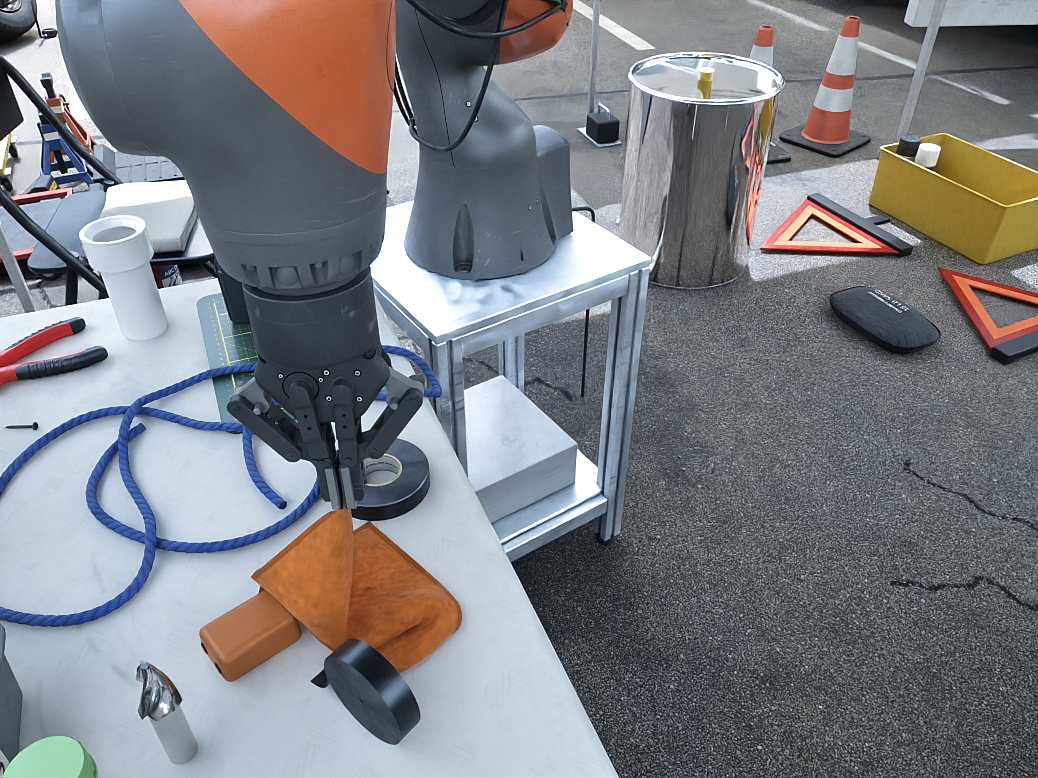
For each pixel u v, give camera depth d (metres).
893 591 1.583
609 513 1.606
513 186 1.189
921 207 2.685
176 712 0.524
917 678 1.438
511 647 0.622
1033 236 2.577
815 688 1.422
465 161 1.154
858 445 1.907
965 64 4.089
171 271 2.114
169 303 0.995
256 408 0.530
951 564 1.635
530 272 1.247
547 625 1.522
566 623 1.525
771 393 2.056
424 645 0.610
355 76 0.397
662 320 2.312
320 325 0.473
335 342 0.482
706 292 2.427
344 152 0.416
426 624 0.626
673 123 2.159
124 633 0.631
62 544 0.700
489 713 0.580
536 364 2.150
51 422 0.824
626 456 1.536
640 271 1.292
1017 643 1.493
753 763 1.319
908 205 2.729
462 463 1.283
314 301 0.465
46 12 4.823
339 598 0.592
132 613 0.646
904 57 4.178
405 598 0.633
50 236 1.582
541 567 1.627
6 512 0.729
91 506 0.722
